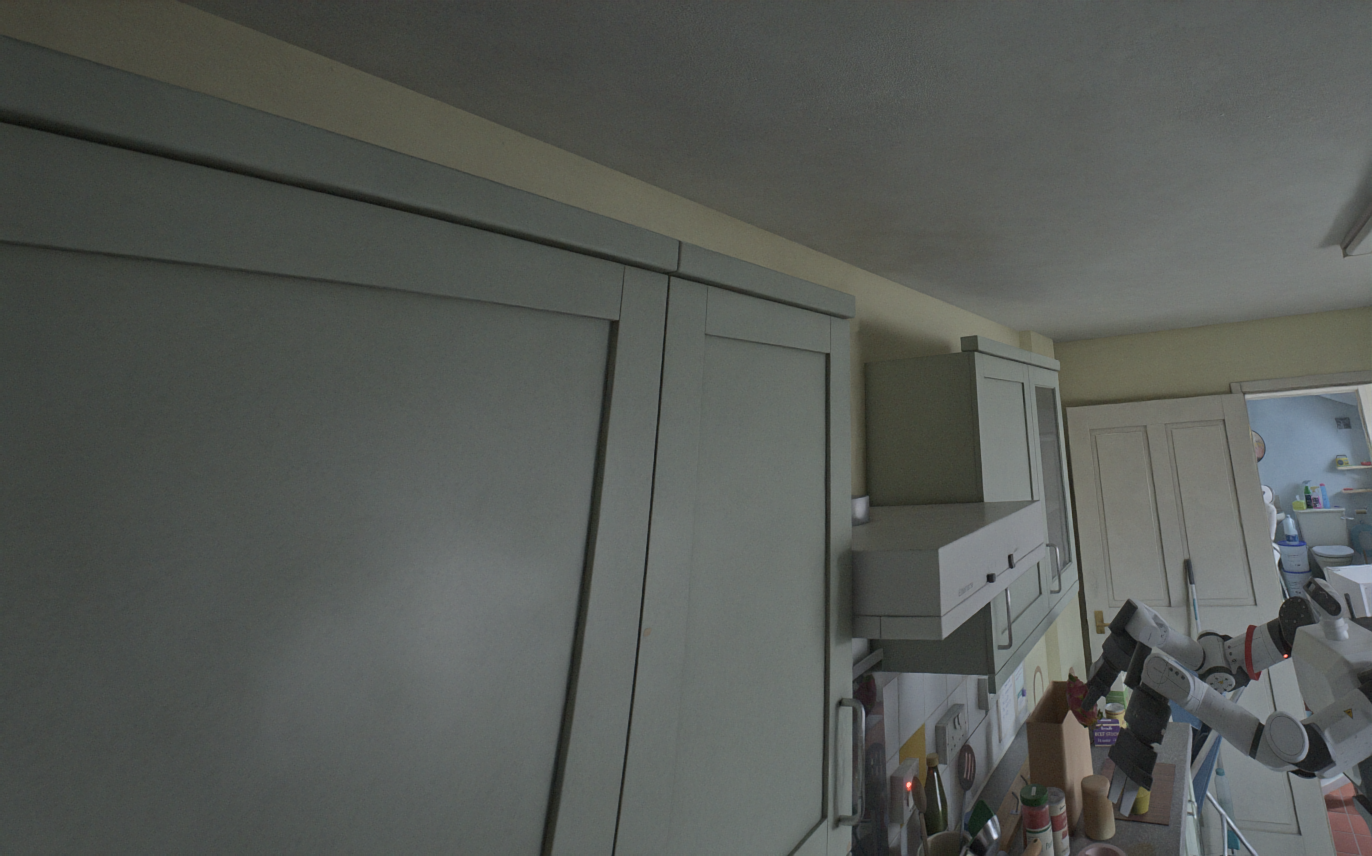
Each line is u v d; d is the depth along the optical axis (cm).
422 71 78.1
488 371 55.1
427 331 51.5
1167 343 359.4
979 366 168.0
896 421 168.1
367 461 47.0
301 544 43.6
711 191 120.2
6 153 36.1
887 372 172.5
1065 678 281.9
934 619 94.1
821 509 95.7
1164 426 337.7
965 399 163.7
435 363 51.6
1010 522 128.5
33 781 34.8
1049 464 240.1
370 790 45.4
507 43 73.9
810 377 98.6
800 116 95.2
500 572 53.7
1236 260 207.4
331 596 44.5
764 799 76.8
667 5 69.5
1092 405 363.6
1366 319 331.2
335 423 45.8
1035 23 77.6
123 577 37.6
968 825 148.1
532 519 56.6
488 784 51.4
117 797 36.8
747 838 73.7
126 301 38.9
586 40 74.3
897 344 196.0
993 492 164.8
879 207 135.3
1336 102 103.8
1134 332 360.6
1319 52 88.6
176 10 65.4
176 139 40.2
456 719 49.9
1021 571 129.9
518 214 57.7
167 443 39.4
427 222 52.0
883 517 139.5
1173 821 177.5
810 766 84.9
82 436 37.1
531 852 53.6
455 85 81.3
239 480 41.6
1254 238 182.5
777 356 91.9
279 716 42.0
